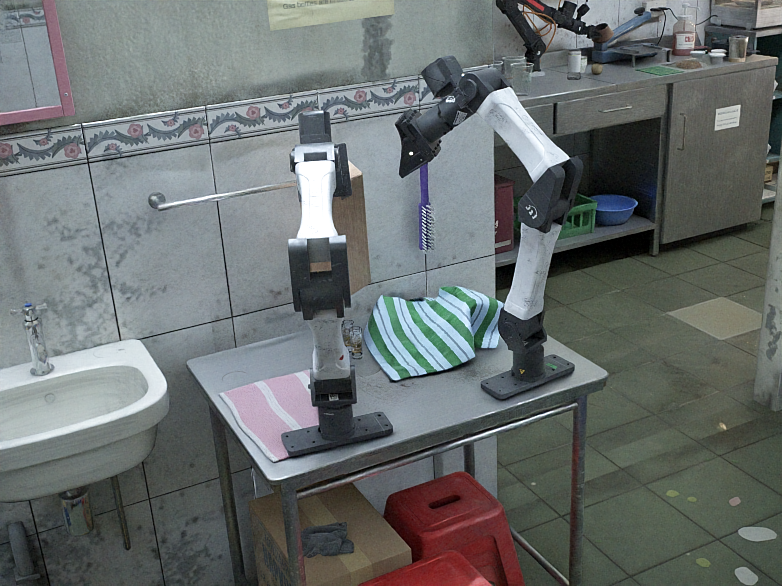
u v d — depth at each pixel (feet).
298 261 4.797
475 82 5.686
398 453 5.743
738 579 7.994
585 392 6.298
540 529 8.750
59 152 6.091
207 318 6.957
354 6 6.678
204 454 7.322
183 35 6.213
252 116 6.597
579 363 6.507
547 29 14.634
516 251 13.848
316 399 5.636
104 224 6.386
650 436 10.109
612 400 10.850
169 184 6.500
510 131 5.665
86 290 6.478
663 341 12.160
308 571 6.210
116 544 7.230
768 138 15.053
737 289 13.557
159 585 7.523
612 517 8.860
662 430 10.206
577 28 14.196
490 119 5.721
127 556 7.308
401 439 5.724
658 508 8.950
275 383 6.437
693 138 14.326
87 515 6.246
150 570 7.444
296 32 6.553
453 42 7.131
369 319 7.129
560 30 14.748
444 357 6.623
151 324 6.774
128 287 6.606
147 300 6.701
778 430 10.087
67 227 6.281
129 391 6.406
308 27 6.580
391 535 6.512
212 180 6.630
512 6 13.603
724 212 15.149
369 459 5.657
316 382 5.535
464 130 7.428
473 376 6.414
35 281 6.301
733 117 14.556
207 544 7.608
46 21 5.761
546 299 13.583
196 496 7.416
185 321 6.885
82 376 6.326
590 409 10.692
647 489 9.238
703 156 14.541
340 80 6.818
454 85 5.836
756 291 13.458
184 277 6.771
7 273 6.202
